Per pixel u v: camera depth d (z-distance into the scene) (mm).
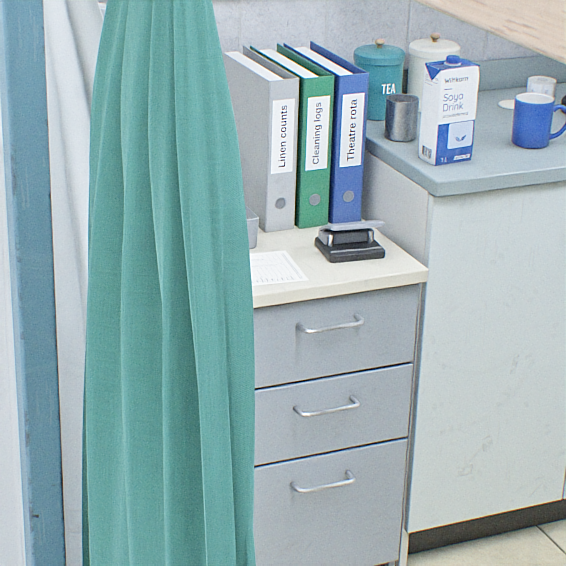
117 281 969
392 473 2725
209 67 789
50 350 1061
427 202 2573
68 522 1220
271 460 2604
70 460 1193
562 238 2698
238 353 828
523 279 2701
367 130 2815
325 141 2674
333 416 2618
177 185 813
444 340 2688
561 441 2906
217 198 802
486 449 2837
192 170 791
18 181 998
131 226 865
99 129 931
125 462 930
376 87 2848
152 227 864
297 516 2679
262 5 2845
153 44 803
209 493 835
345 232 2611
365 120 2685
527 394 2820
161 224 824
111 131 916
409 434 2773
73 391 1164
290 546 2701
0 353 1125
